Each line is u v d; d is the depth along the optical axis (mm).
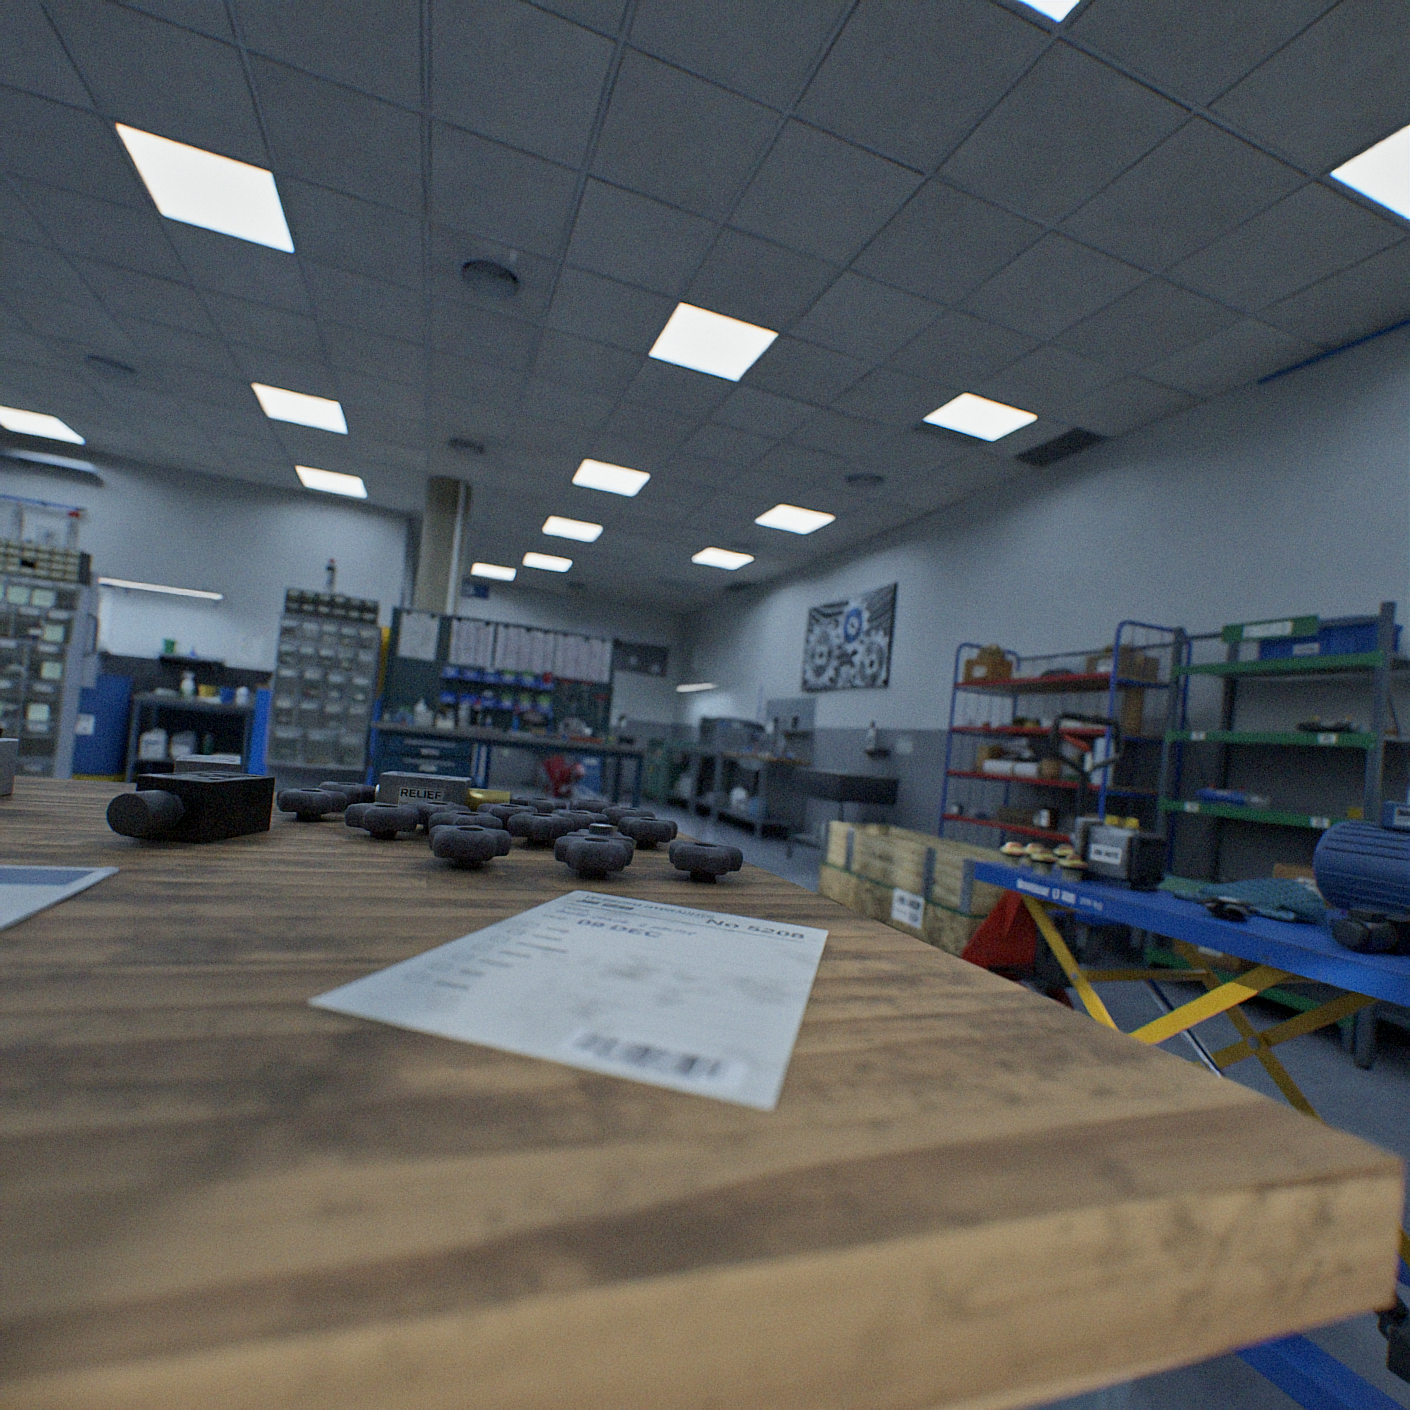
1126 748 4387
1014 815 4851
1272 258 2996
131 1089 171
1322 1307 189
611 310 3829
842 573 7729
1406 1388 1213
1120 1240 164
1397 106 2301
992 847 5327
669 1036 231
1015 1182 169
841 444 5175
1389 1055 2883
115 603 7113
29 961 242
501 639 5543
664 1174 158
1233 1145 198
